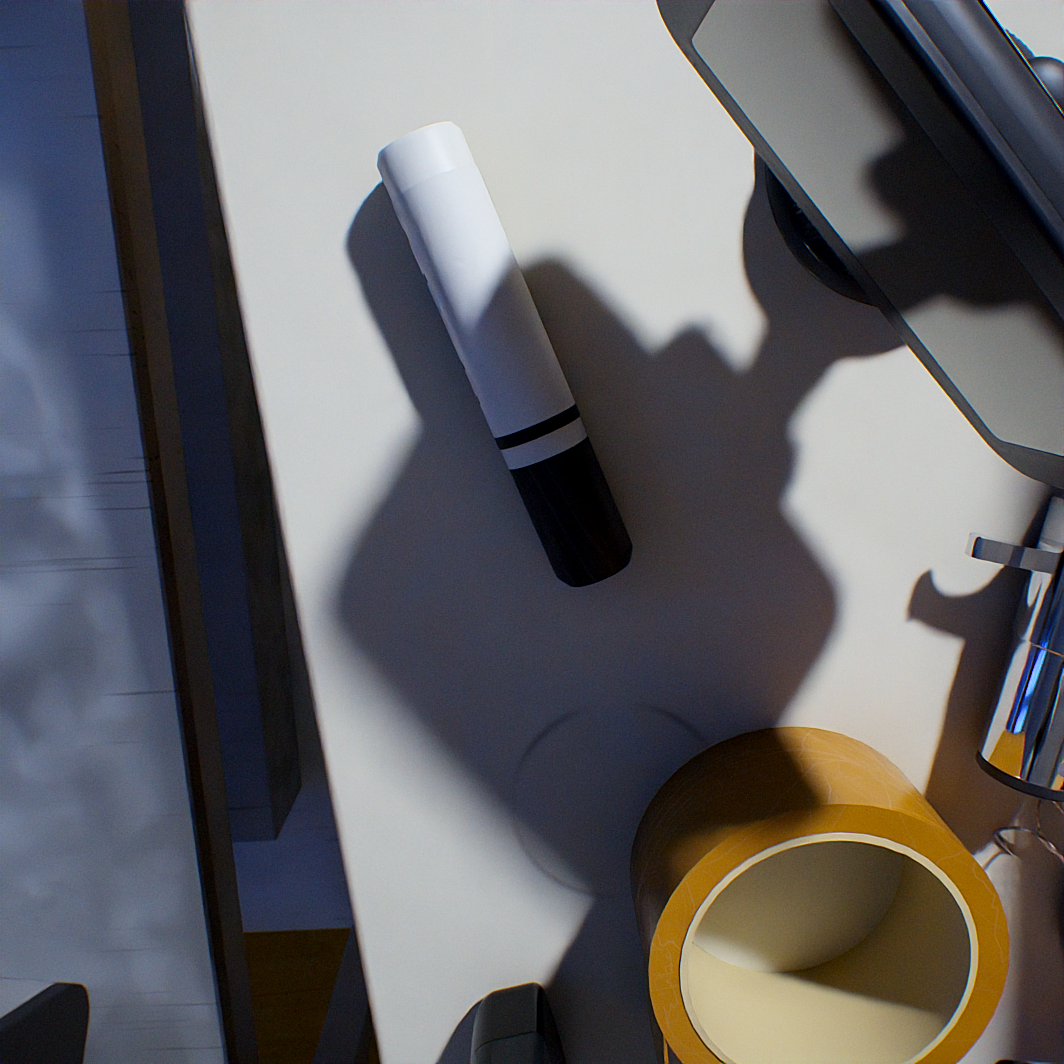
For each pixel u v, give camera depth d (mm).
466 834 300
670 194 258
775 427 273
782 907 307
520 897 305
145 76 700
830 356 269
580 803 298
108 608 416
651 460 274
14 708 425
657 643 287
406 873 303
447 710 291
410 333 266
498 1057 276
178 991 458
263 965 1150
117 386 394
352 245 260
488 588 282
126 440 399
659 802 292
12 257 383
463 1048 317
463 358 251
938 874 251
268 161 255
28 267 384
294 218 259
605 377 269
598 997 314
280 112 253
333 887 961
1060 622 259
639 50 250
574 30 249
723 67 197
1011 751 270
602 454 274
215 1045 465
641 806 299
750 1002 296
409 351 267
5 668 421
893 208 176
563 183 258
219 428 757
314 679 288
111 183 378
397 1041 317
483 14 248
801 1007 296
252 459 815
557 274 263
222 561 781
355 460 273
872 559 282
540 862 303
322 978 1155
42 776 433
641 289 264
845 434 273
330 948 1146
